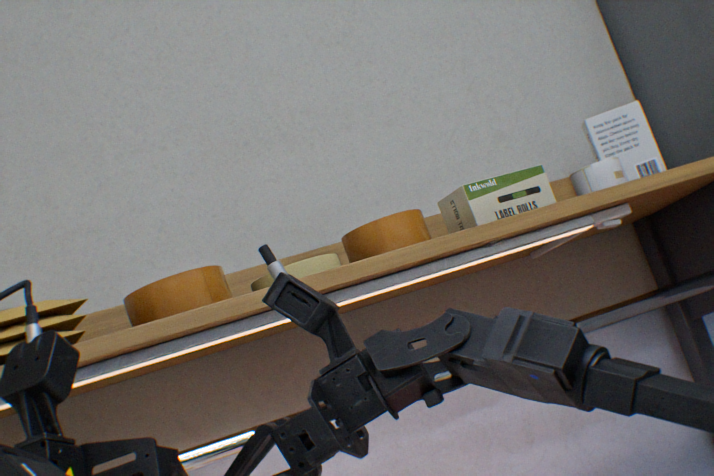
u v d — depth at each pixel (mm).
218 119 1597
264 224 1582
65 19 1563
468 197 1504
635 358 1710
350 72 1676
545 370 906
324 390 988
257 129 1611
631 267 1745
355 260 1456
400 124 1681
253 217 1580
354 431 1004
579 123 1776
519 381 945
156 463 882
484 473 1595
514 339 925
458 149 1701
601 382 910
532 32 1789
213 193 1570
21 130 1509
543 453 1629
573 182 1572
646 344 1722
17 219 1481
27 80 1527
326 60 1669
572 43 1807
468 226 1514
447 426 1595
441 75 1721
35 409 910
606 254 1736
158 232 1534
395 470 1557
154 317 1331
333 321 1002
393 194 1652
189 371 1504
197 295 1334
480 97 1733
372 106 1674
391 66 1699
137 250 1520
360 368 985
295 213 1600
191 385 1500
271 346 1545
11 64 1525
